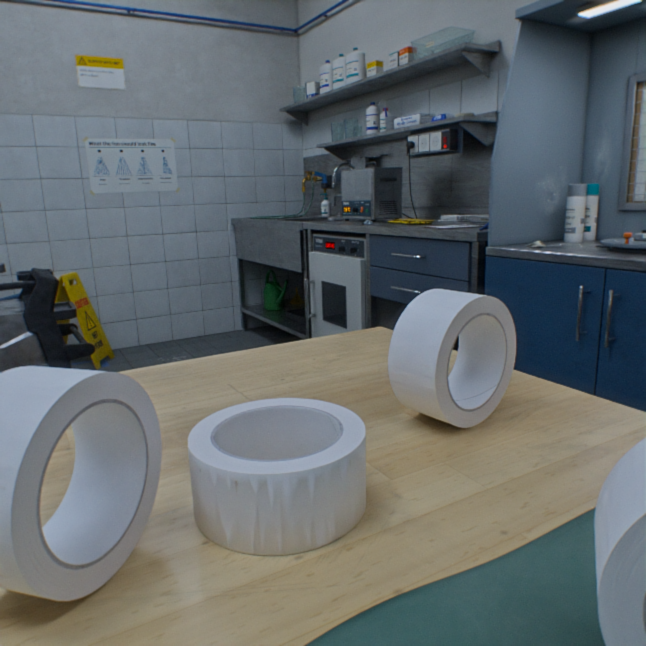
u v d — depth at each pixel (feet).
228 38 12.936
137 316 13.082
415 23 10.008
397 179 9.699
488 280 6.464
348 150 12.479
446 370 1.322
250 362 2.064
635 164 6.384
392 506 1.082
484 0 8.565
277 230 11.438
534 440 1.346
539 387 1.707
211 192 13.421
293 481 0.914
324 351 2.179
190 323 13.773
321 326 10.302
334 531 0.972
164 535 1.010
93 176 12.037
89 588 0.846
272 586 0.868
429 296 1.429
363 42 11.464
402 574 0.886
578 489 1.120
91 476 1.010
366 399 1.654
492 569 0.875
